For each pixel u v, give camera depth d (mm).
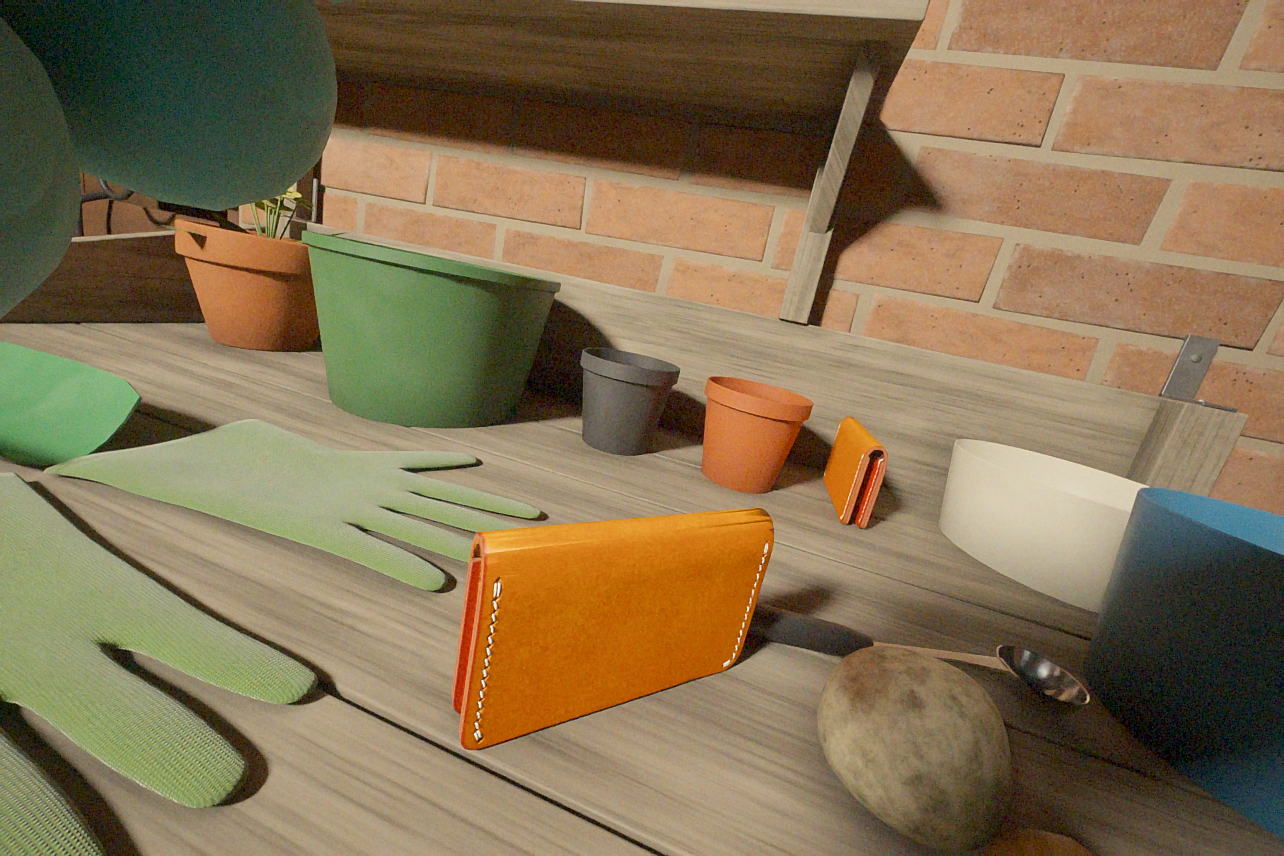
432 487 282
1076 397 435
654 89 477
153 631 152
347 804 122
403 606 193
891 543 354
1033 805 163
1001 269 463
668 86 464
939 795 125
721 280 534
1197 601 189
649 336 536
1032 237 452
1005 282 461
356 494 260
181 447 273
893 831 144
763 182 506
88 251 475
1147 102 411
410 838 118
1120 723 212
